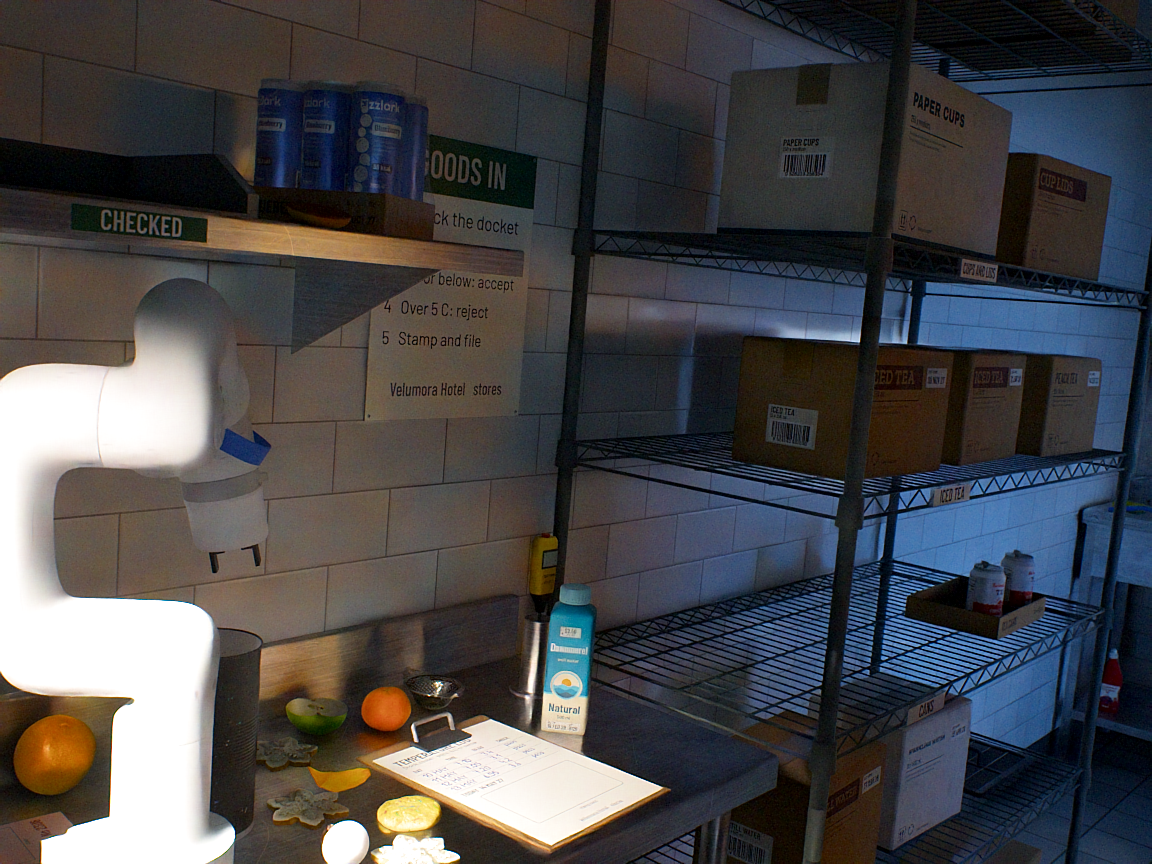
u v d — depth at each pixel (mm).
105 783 1285
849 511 1514
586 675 1530
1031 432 2201
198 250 1357
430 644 1705
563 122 1797
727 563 2329
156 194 1161
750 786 1480
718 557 2301
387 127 1221
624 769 1440
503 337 1751
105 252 1280
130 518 1347
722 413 2241
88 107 1244
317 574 1561
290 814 1229
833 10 2339
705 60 2045
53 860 951
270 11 1391
